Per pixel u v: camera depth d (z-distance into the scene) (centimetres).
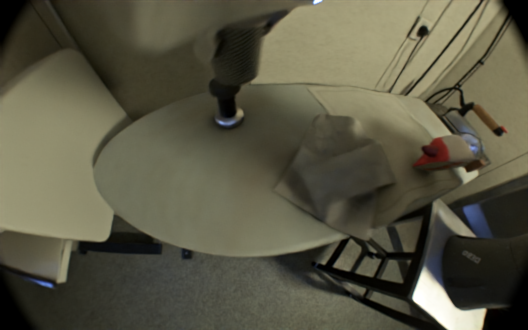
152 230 17.5
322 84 54.3
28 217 11.9
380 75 51.1
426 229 32.8
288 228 19.2
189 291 74.2
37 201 14.0
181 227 18.2
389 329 60.7
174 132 26.7
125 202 18.9
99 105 31.0
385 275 82.2
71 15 16.6
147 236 88.8
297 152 25.9
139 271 75.4
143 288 70.1
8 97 8.9
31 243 20.1
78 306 51.5
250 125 28.6
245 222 19.3
